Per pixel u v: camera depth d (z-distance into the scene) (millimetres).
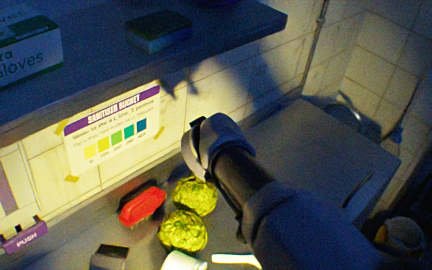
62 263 934
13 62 451
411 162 1926
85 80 500
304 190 339
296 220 299
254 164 437
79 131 839
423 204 2210
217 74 1126
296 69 1511
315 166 1307
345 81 2021
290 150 1355
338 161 1341
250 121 1409
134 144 1014
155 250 1007
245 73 1240
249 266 1004
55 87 481
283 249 289
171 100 1034
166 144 1132
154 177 1139
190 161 548
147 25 573
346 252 265
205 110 1186
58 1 624
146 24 575
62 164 857
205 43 616
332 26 1546
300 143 1390
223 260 1001
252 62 1234
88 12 663
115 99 875
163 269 876
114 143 952
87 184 962
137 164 1079
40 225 705
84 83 494
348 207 1180
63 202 928
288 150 1353
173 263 881
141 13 679
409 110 1737
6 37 442
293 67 1481
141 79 553
